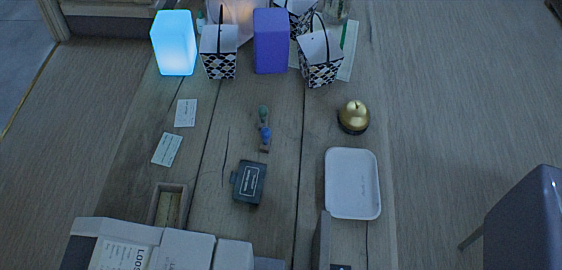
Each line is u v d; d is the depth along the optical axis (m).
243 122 0.899
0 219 1.651
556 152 1.978
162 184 0.758
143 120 0.897
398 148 1.981
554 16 2.876
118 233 0.513
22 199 1.728
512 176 1.878
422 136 2.032
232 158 0.838
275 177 0.811
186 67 0.965
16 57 2.377
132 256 0.494
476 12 2.798
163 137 0.866
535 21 2.796
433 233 1.689
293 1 1.097
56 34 2.409
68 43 2.457
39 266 1.530
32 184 1.784
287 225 0.746
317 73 0.914
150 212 0.719
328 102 0.943
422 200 1.794
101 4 2.265
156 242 0.508
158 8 2.286
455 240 1.665
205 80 0.980
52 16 2.294
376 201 0.762
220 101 0.937
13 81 2.234
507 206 1.222
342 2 1.037
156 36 0.884
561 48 2.598
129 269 0.482
